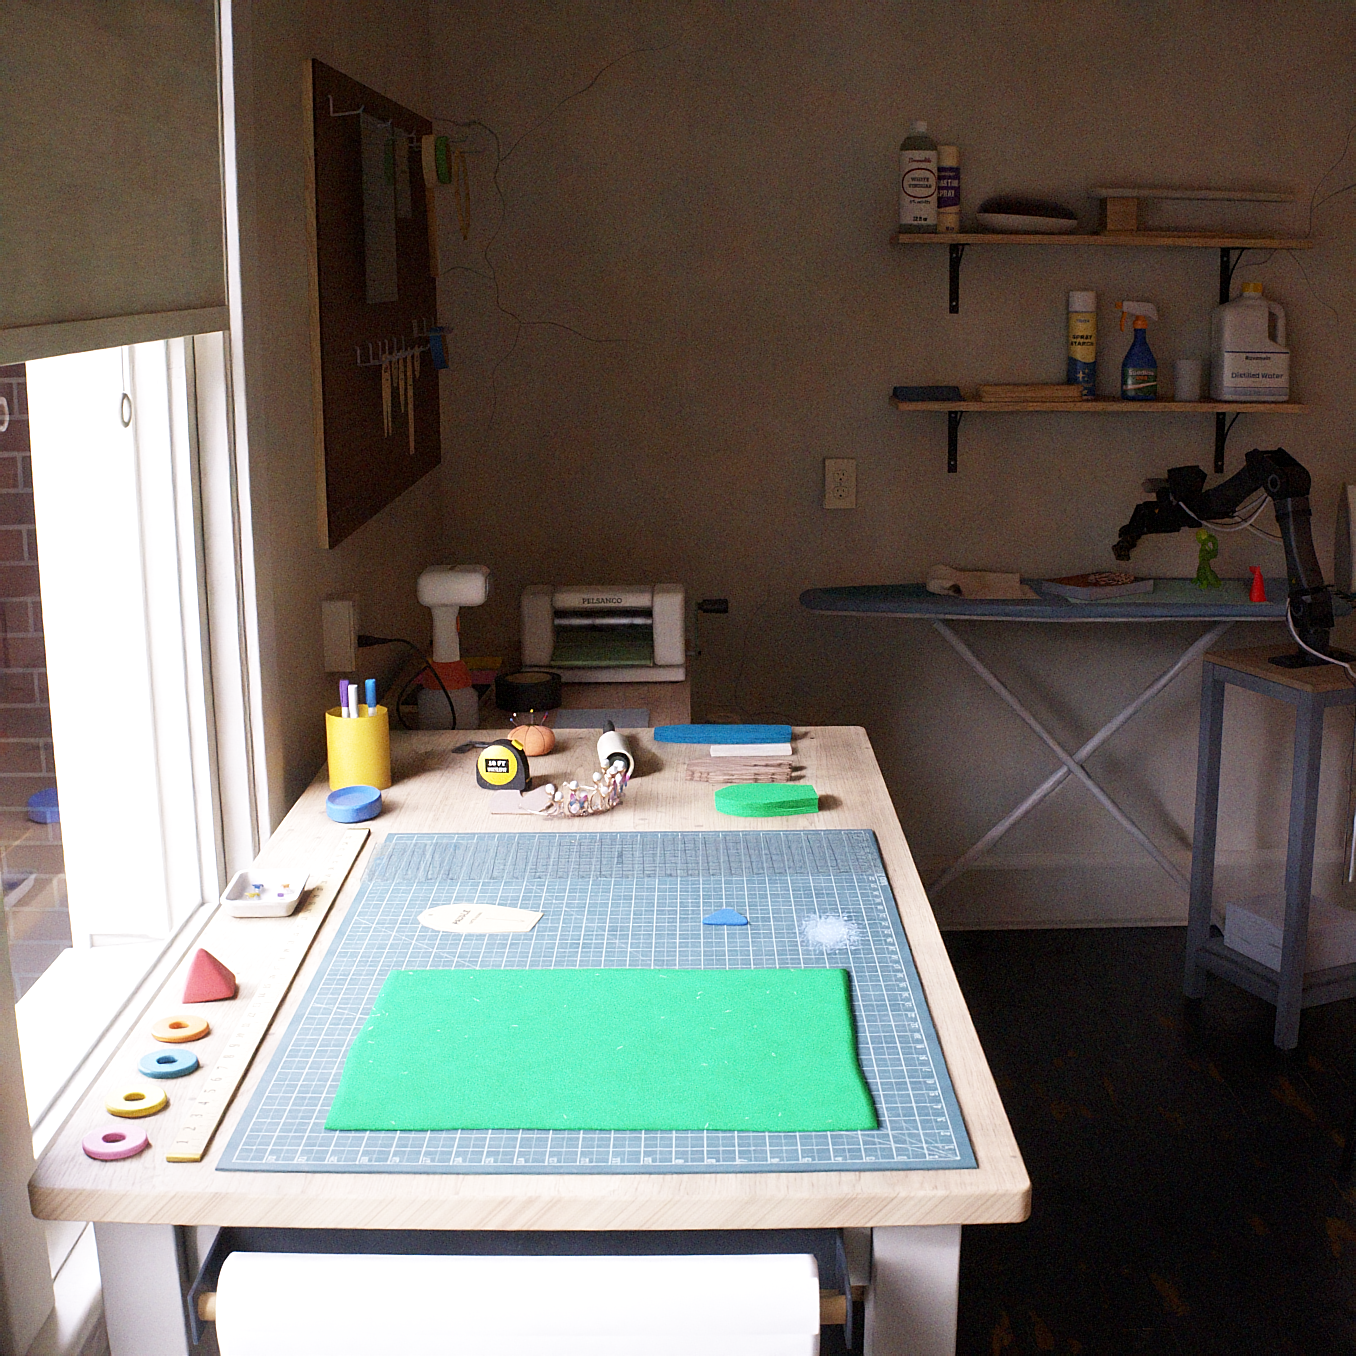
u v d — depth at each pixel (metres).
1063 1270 2.979
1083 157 4.187
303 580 2.805
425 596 2.991
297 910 2.075
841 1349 2.770
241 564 2.409
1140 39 4.126
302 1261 1.398
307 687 2.829
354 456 3.116
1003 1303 2.886
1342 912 3.898
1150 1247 3.041
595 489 4.359
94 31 1.763
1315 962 3.832
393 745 2.795
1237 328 4.121
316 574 2.904
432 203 3.761
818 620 4.426
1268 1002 4.065
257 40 2.465
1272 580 4.292
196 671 2.383
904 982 1.843
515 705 3.206
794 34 4.130
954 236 4.035
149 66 1.957
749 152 4.189
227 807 2.462
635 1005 1.788
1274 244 4.033
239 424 2.368
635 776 2.613
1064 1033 3.933
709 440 4.334
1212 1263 2.979
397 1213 1.427
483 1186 1.441
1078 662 4.447
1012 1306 2.876
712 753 2.718
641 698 3.302
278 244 2.622
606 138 4.183
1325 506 4.362
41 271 1.631
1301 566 3.777
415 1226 1.430
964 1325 2.826
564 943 1.962
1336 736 4.487
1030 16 4.117
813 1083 1.610
